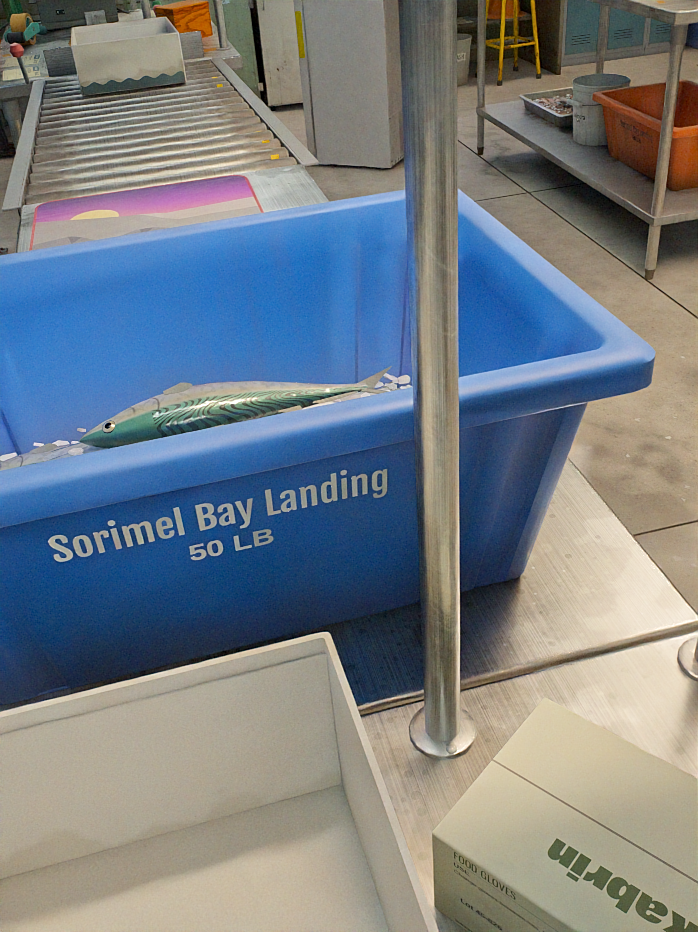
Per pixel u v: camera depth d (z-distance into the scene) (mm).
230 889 562
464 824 507
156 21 2578
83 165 1716
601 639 740
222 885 564
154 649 725
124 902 560
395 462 658
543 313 737
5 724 514
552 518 870
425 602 571
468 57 5783
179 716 543
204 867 575
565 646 736
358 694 711
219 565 680
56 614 667
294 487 647
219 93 2156
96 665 718
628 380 632
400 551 727
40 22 3498
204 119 1948
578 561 818
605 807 510
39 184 1584
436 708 621
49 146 1836
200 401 839
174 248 890
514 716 658
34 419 917
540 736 552
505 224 3833
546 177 4282
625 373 628
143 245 882
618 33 6029
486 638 750
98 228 1349
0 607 653
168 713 539
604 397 634
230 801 597
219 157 1637
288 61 5470
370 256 942
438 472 510
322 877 564
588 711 657
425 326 460
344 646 754
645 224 3722
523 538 760
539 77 5848
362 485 664
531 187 4184
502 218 3892
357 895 553
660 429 2508
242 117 1907
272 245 912
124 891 566
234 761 577
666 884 471
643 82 5586
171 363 934
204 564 675
